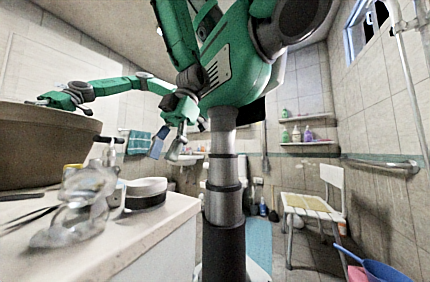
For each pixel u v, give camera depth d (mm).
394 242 694
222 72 319
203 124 317
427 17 436
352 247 1023
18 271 92
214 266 346
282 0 222
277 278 774
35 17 1088
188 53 271
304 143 1336
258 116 462
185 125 245
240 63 285
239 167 1639
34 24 1014
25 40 975
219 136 415
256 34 280
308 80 1480
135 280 133
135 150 1696
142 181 205
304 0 206
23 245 117
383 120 719
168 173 2279
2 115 257
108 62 1398
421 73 518
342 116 1174
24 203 211
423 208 540
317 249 1003
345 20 1035
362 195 948
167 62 1809
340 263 878
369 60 798
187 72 280
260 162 1674
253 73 305
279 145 1574
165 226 159
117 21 1237
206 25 418
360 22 999
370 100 810
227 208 367
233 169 400
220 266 341
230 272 339
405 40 573
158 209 190
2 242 121
